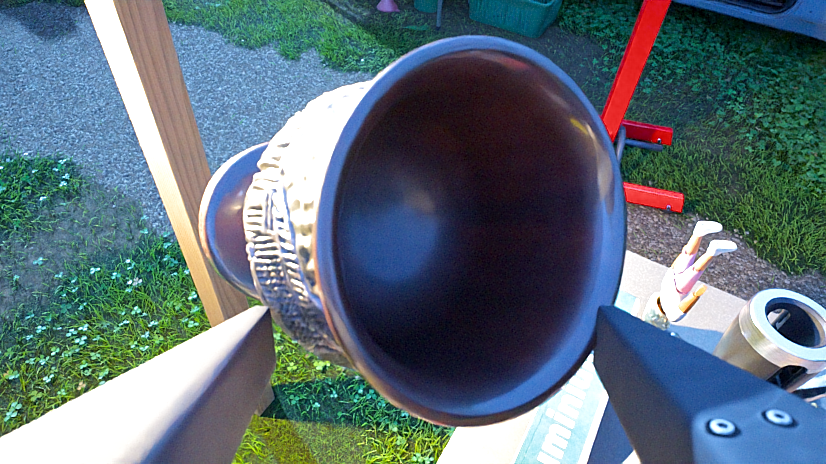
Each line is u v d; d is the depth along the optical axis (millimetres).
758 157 2207
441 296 168
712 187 2052
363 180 167
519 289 146
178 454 79
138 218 1768
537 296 137
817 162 2161
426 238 175
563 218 135
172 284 1568
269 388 1304
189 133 744
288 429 1304
